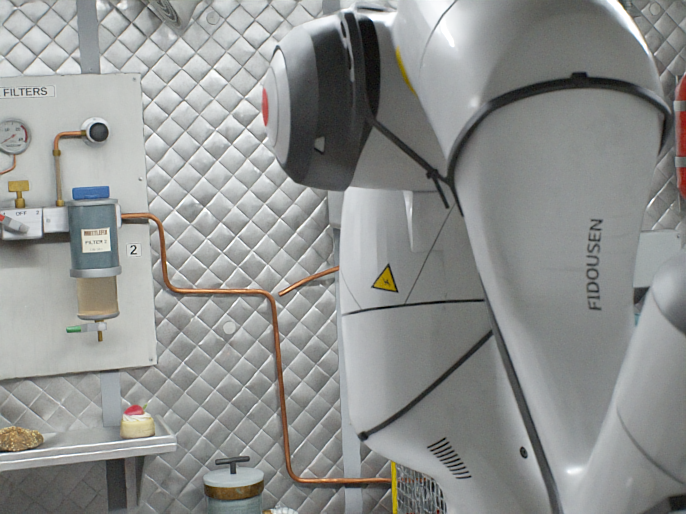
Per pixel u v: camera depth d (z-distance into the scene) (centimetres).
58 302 297.1
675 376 42.9
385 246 84.1
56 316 297.3
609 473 46.8
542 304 59.8
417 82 66.9
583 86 58.5
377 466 324.2
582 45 59.6
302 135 76.1
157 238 304.1
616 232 61.1
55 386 300.3
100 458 280.9
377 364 83.7
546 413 56.5
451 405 82.2
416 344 82.7
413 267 83.3
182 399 308.9
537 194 59.8
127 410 292.4
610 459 46.7
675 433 43.4
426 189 80.8
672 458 43.7
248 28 306.2
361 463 322.9
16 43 291.7
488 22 61.3
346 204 87.7
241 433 313.6
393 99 74.6
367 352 84.3
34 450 277.0
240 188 308.7
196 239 306.7
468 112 61.0
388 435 83.4
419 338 82.7
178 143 303.7
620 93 59.9
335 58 74.6
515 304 60.1
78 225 281.7
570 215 60.2
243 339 311.9
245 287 311.0
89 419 303.1
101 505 305.5
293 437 317.4
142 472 294.7
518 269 60.2
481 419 82.7
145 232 301.4
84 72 296.2
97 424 303.7
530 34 59.8
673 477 44.0
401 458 84.9
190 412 309.7
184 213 305.4
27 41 292.3
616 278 61.2
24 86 291.1
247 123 307.9
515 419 84.7
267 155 309.9
